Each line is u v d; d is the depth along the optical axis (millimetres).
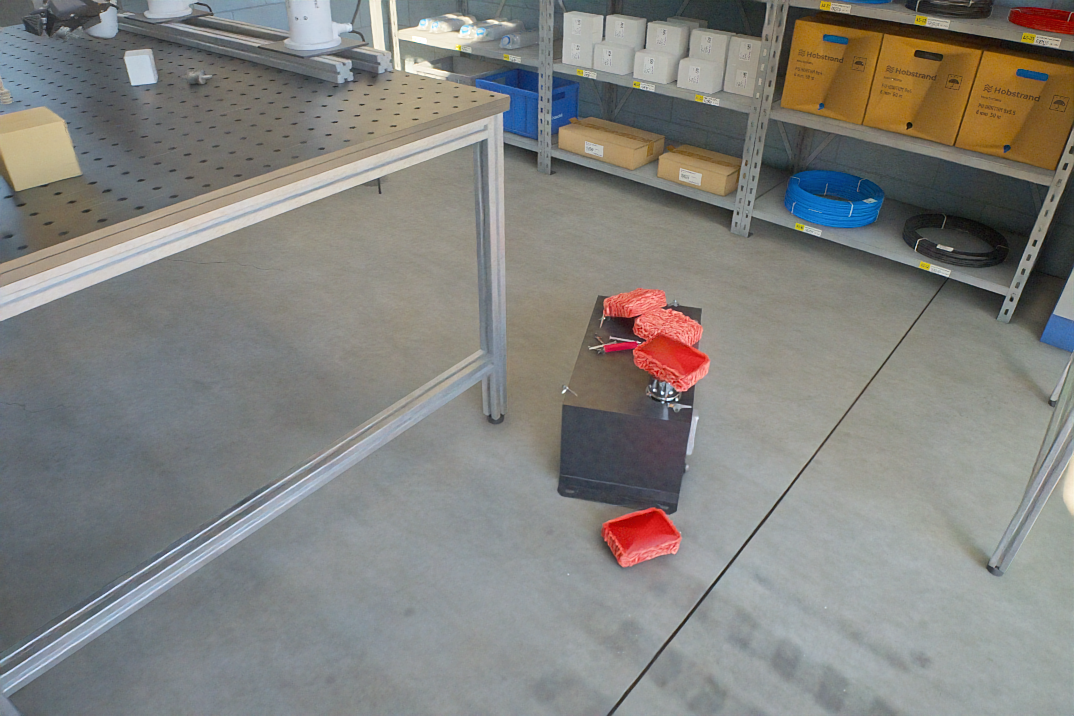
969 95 2225
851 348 2233
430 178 3336
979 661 1352
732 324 2337
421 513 1656
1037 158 2162
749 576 1520
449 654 1363
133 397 1985
